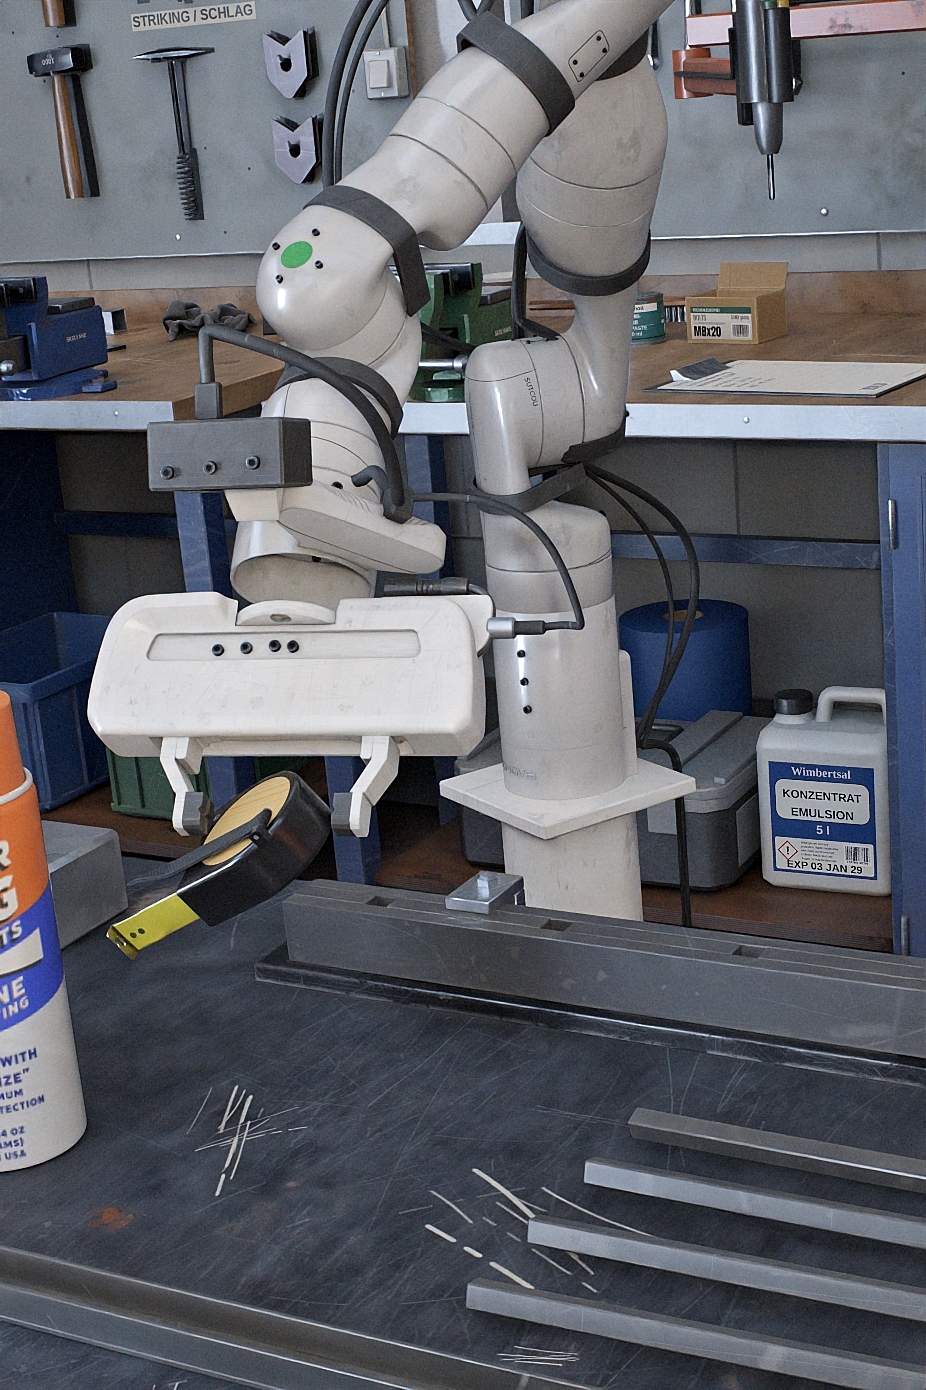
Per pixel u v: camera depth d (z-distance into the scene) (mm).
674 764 1710
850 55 3201
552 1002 1280
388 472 1067
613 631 1608
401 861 3237
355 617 1107
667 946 1243
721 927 2941
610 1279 1014
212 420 1017
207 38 3733
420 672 1086
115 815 3543
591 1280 1014
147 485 4103
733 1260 987
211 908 1075
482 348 1552
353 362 1173
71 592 4189
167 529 4001
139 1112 1216
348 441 1143
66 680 3578
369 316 1178
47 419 3167
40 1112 1160
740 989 1214
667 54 3338
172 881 1554
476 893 1322
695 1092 1183
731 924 2932
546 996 1281
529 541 1559
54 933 1163
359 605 1110
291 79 3641
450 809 3858
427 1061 1247
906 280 3258
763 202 3332
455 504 3783
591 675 1595
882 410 2546
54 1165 1165
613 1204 1078
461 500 1088
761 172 3320
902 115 3189
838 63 3213
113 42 3829
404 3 3531
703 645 3332
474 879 1345
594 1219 1066
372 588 1137
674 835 2998
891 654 2685
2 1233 1101
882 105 3199
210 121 3778
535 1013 1276
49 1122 1165
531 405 1530
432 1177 1119
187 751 1107
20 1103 1153
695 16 3127
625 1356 954
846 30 3024
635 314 3145
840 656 3511
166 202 3872
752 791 3050
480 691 1096
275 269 1170
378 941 1331
